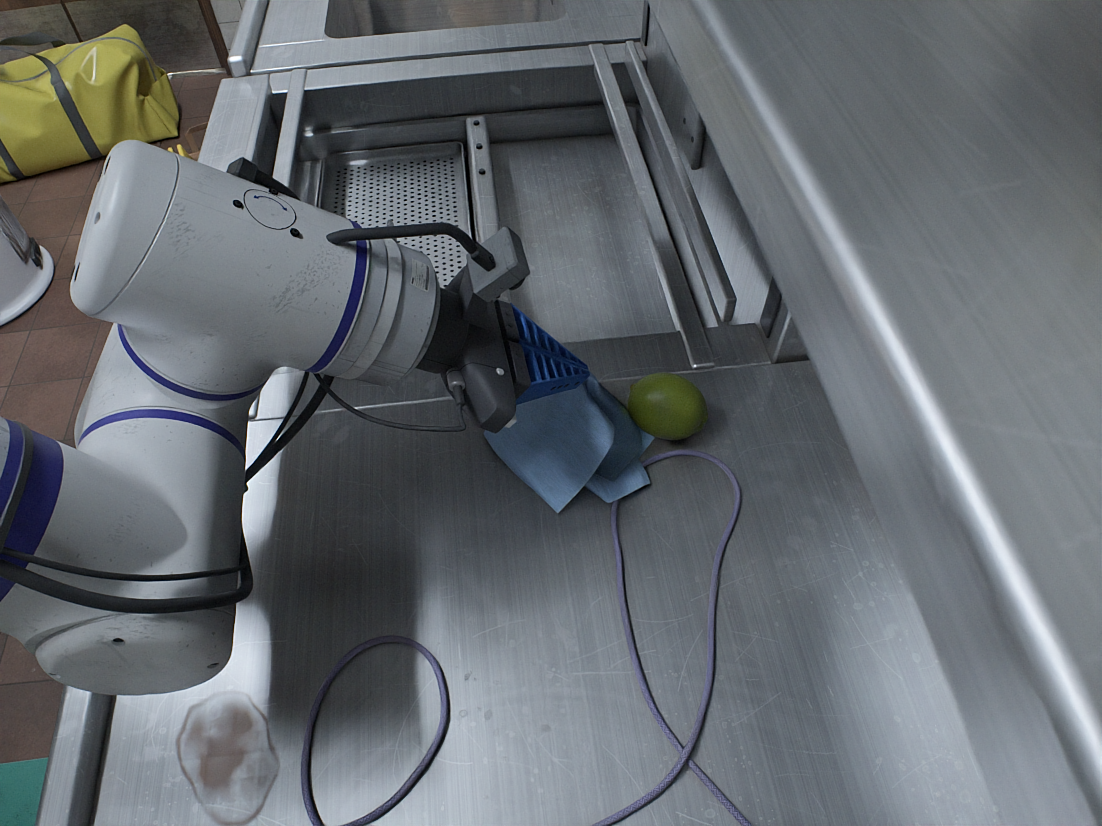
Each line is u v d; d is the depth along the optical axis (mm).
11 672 1433
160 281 378
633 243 1023
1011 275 99
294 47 1139
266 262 403
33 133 2284
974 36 140
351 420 707
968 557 79
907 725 535
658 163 1063
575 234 1035
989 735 78
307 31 1170
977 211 108
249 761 525
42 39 2274
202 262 384
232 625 414
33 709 1390
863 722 537
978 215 107
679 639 577
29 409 1831
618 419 653
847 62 133
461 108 1131
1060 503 78
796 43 137
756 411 708
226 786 515
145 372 438
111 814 503
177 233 375
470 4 1555
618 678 560
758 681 557
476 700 551
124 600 350
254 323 414
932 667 560
